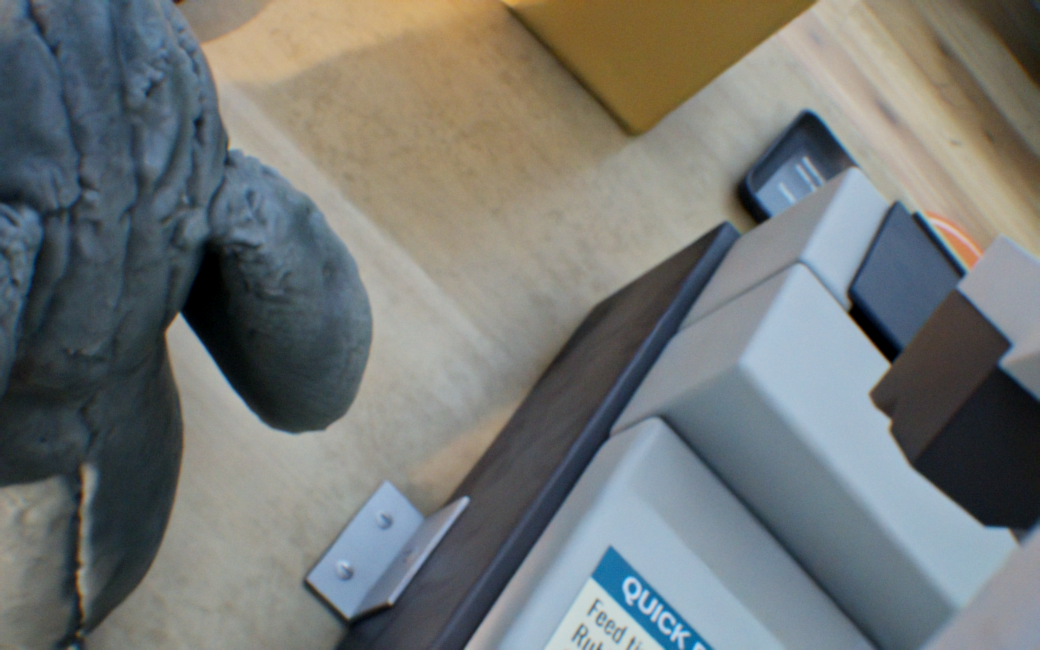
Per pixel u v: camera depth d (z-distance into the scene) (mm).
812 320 471
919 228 529
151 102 298
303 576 514
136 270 312
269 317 341
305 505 527
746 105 806
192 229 318
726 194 759
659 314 542
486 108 672
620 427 489
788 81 844
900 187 876
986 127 2629
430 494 564
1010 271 80
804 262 485
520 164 671
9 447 328
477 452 587
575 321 651
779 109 825
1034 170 2691
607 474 453
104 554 375
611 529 435
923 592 464
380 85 636
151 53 296
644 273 627
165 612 475
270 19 611
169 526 489
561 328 644
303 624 506
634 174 719
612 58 701
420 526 547
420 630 441
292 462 531
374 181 611
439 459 573
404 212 614
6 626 370
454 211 633
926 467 77
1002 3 2942
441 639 422
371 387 567
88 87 286
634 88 708
